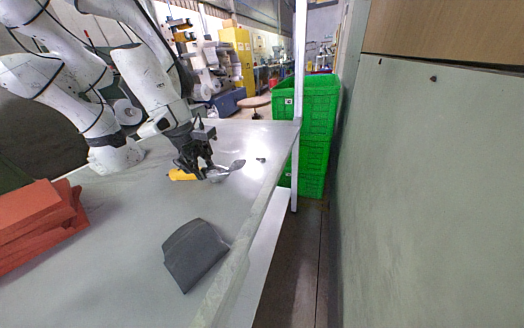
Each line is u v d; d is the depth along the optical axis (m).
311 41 10.683
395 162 0.277
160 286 0.280
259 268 0.770
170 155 0.699
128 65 0.320
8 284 0.308
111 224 0.407
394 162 0.281
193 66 2.859
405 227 0.224
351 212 0.540
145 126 0.353
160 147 0.782
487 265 0.118
